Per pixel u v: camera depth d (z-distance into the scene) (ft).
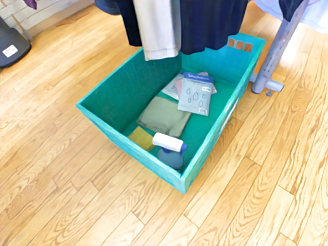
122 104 2.009
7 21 4.195
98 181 1.962
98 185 1.933
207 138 1.097
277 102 2.299
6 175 2.141
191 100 2.222
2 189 2.015
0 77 3.866
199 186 1.796
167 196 1.777
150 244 1.527
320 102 2.201
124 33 4.064
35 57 4.112
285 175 1.725
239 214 1.581
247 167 1.842
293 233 1.393
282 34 1.555
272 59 1.839
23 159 2.269
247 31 3.481
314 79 2.468
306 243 1.315
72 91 3.003
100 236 1.609
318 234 1.333
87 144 2.288
